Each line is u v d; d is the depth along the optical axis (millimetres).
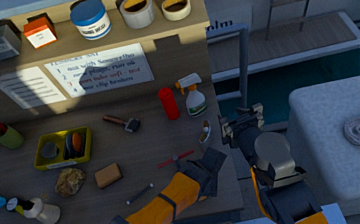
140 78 1162
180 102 1207
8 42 811
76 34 852
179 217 934
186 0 804
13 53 843
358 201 1265
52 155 1136
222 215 995
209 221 1046
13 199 1073
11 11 381
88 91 1191
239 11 2397
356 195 1116
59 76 1099
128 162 1088
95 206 1013
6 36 808
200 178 635
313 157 1267
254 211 1709
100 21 784
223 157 728
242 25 1178
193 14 799
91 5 798
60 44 839
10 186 1130
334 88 1387
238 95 1572
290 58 2493
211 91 1208
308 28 2617
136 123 1148
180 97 1222
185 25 779
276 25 2447
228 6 2334
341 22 2581
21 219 1040
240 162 1900
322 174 1202
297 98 1400
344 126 1246
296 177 474
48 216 962
